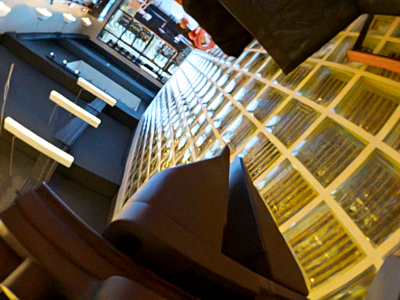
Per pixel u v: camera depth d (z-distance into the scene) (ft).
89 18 19.198
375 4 1.153
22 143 5.385
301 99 2.047
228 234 0.195
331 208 1.193
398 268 0.182
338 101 1.590
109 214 6.741
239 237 0.176
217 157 0.242
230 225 0.206
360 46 1.475
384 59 1.105
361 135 1.245
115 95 19.262
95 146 9.484
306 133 1.764
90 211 6.404
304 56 1.955
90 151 7.553
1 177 4.163
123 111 12.992
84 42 21.069
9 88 6.672
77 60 15.638
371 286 0.252
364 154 1.159
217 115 3.634
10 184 4.338
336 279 0.861
